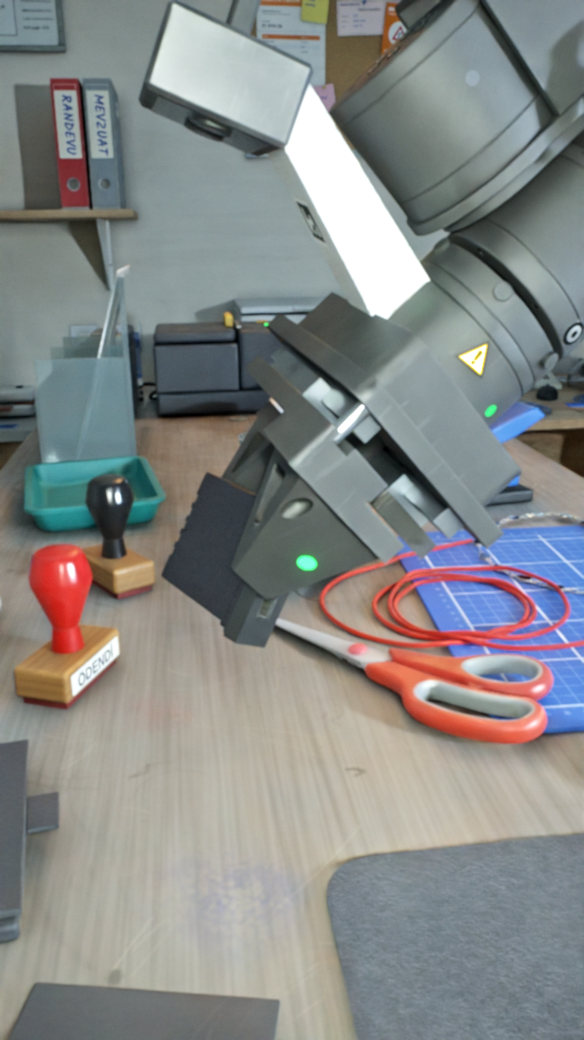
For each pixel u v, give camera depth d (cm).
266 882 32.7
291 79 23.6
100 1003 25.9
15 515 77.8
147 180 257.7
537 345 27.1
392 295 27.2
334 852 34.3
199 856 34.2
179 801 37.6
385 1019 26.6
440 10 24.5
